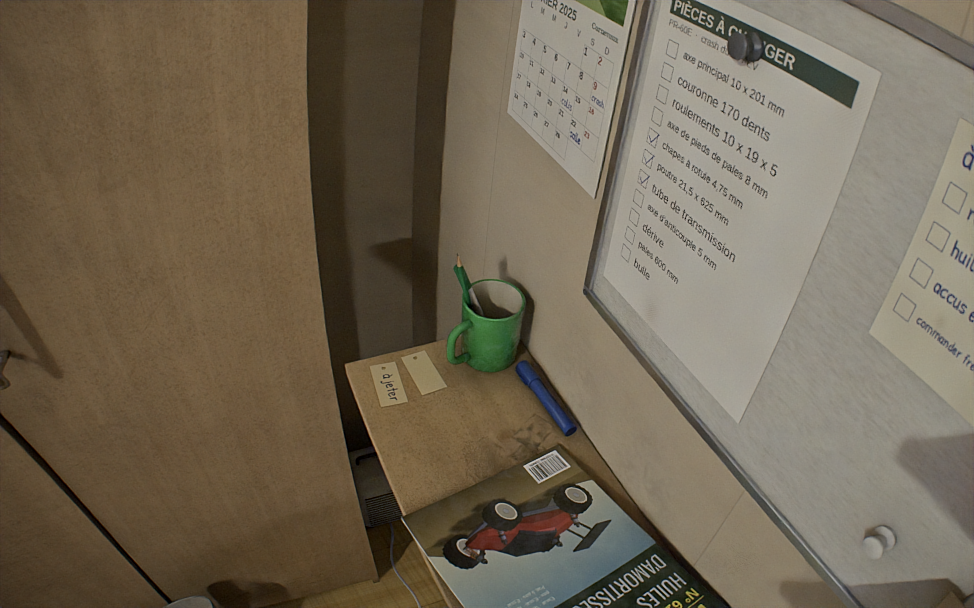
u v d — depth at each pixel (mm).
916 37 295
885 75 323
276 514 965
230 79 555
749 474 484
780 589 479
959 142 289
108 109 482
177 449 762
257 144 614
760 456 470
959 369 308
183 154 564
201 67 527
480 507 619
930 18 296
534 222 761
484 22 790
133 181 540
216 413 774
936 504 326
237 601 1055
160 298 632
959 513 310
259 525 957
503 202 830
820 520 419
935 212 311
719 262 477
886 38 316
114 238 555
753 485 477
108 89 472
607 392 682
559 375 778
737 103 430
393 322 1365
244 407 799
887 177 336
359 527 1119
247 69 560
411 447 676
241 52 546
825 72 359
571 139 644
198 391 736
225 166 604
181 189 583
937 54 289
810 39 363
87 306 570
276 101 601
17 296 513
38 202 480
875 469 370
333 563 1150
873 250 354
